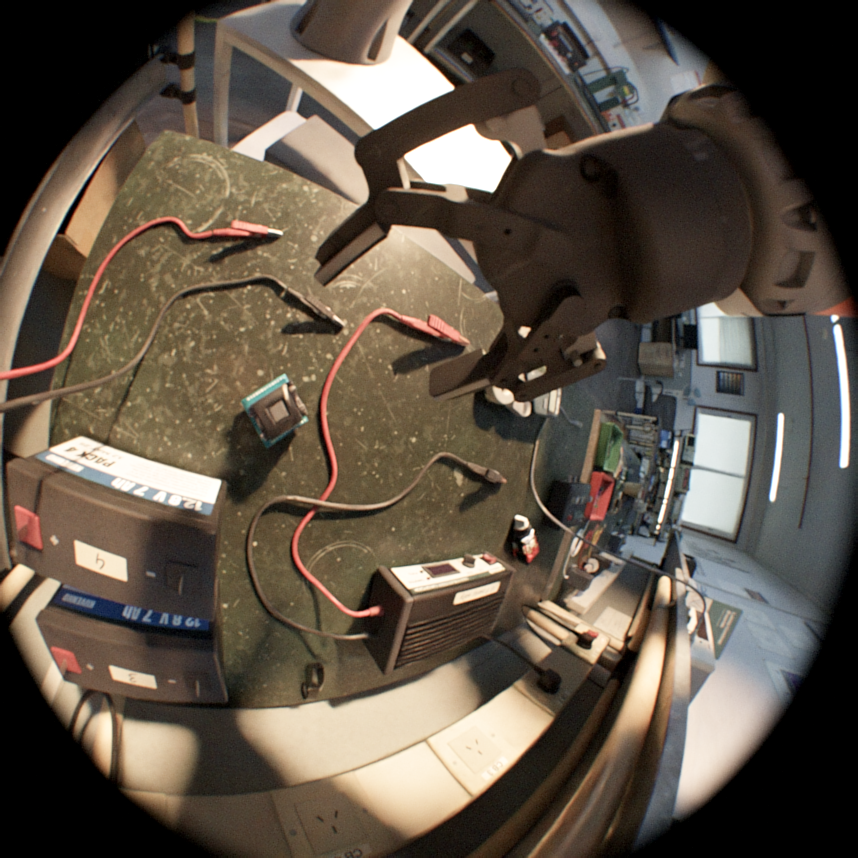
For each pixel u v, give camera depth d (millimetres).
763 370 2070
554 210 66
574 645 387
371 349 252
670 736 50
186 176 116
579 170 52
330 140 549
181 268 140
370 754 208
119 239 97
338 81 243
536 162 54
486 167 466
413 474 302
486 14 458
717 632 295
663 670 130
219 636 144
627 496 1085
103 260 93
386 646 240
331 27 150
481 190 80
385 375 265
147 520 89
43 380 242
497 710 245
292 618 234
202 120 417
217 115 288
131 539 83
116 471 102
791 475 1218
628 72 473
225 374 179
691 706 214
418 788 128
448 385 153
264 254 179
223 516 189
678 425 3459
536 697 262
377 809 99
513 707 250
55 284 217
